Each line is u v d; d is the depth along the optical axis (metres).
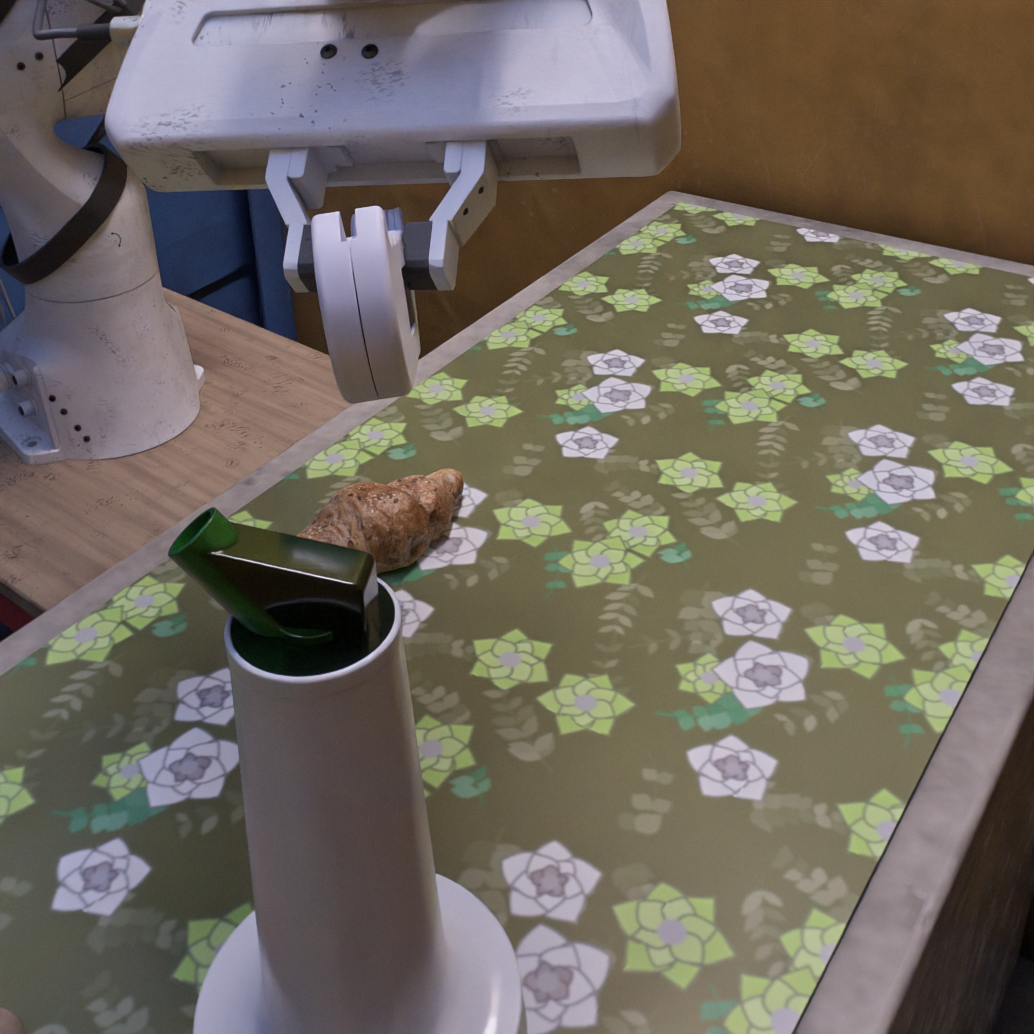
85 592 0.791
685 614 0.753
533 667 0.716
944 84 1.166
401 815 0.307
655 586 0.776
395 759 0.300
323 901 0.306
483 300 1.596
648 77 0.412
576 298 1.131
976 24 1.130
